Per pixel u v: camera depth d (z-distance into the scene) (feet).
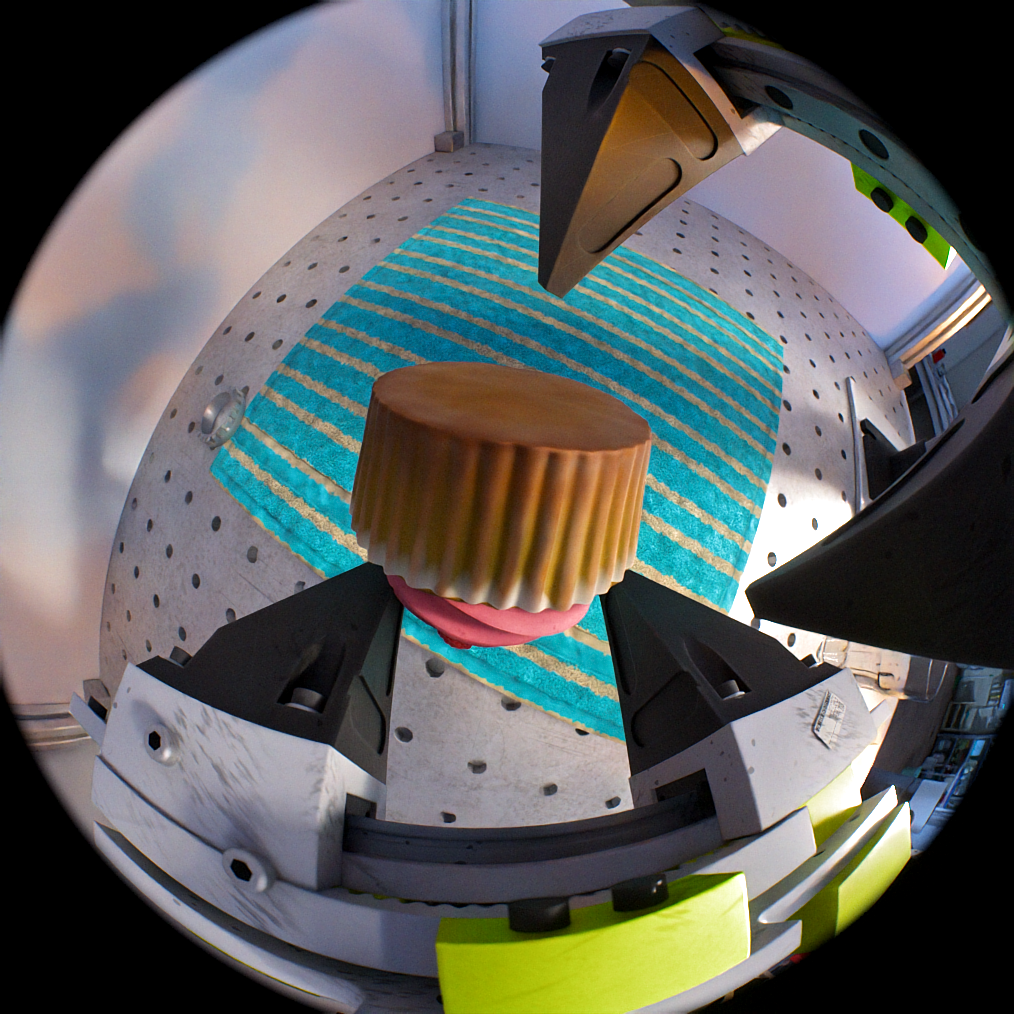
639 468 0.173
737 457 0.722
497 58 0.527
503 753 0.568
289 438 0.684
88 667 0.394
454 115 0.931
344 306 0.780
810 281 1.046
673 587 0.645
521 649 0.608
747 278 0.943
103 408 0.433
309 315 0.789
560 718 0.578
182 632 0.582
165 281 0.461
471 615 0.191
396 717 0.576
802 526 0.705
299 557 0.626
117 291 0.296
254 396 0.723
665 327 0.804
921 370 2.173
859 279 0.799
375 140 0.780
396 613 0.258
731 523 0.682
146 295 0.418
